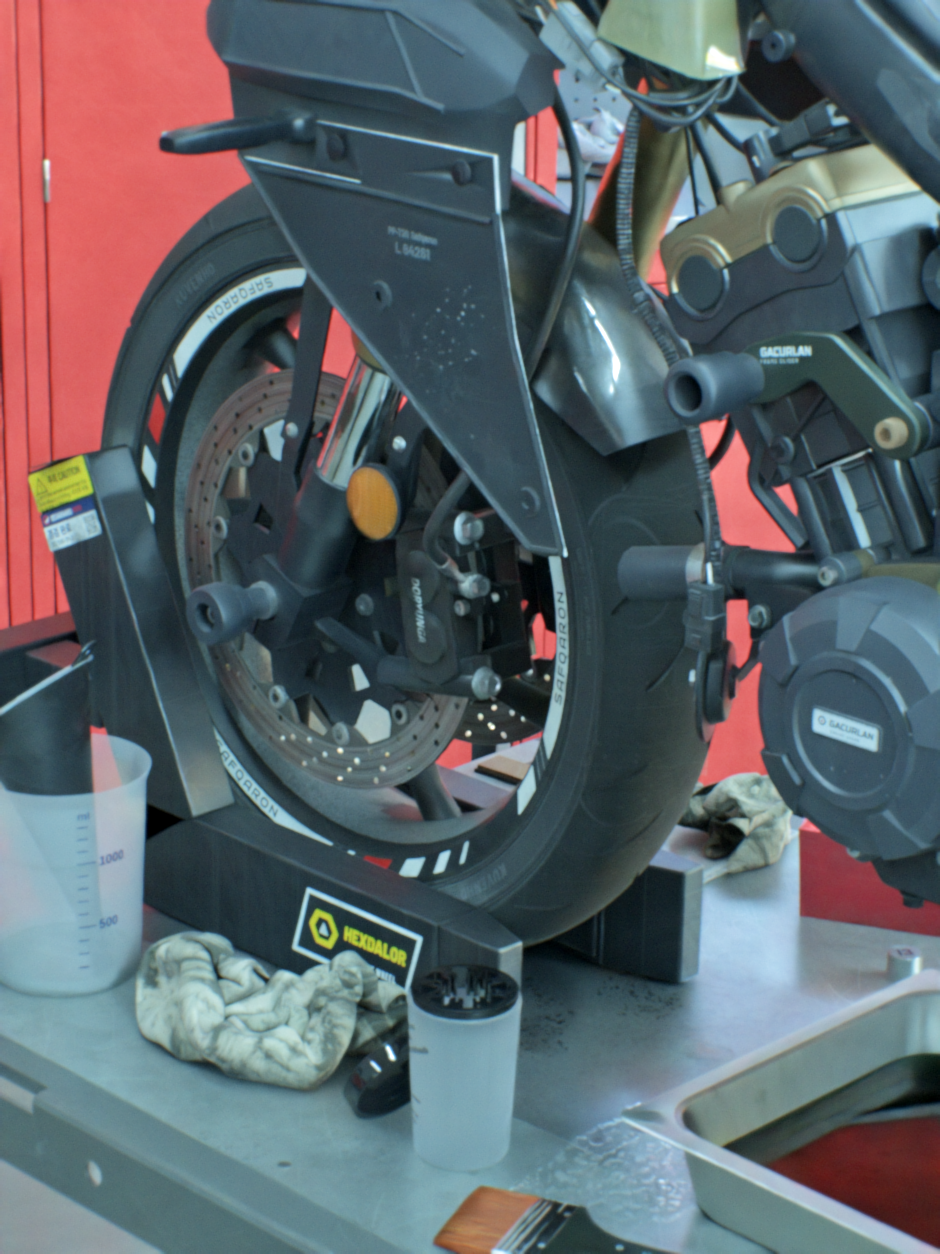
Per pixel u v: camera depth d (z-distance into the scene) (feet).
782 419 5.818
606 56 5.897
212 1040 6.945
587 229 6.895
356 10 6.170
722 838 8.250
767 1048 6.771
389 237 6.323
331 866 7.424
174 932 7.782
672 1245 6.387
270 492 7.407
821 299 5.661
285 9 6.305
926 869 5.840
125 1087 6.995
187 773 7.695
